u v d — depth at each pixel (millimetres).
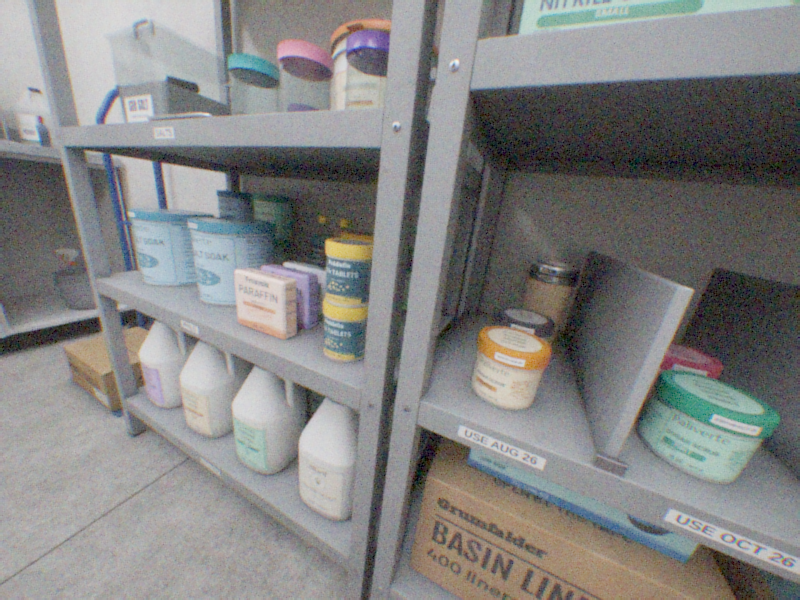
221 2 841
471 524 439
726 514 253
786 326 358
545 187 640
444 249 305
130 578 572
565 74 225
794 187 459
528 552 407
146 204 1377
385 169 310
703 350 501
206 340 560
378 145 308
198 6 945
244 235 616
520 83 239
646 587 346
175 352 810
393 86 285
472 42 246
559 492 417
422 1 255
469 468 473
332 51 519
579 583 384
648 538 375
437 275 314
